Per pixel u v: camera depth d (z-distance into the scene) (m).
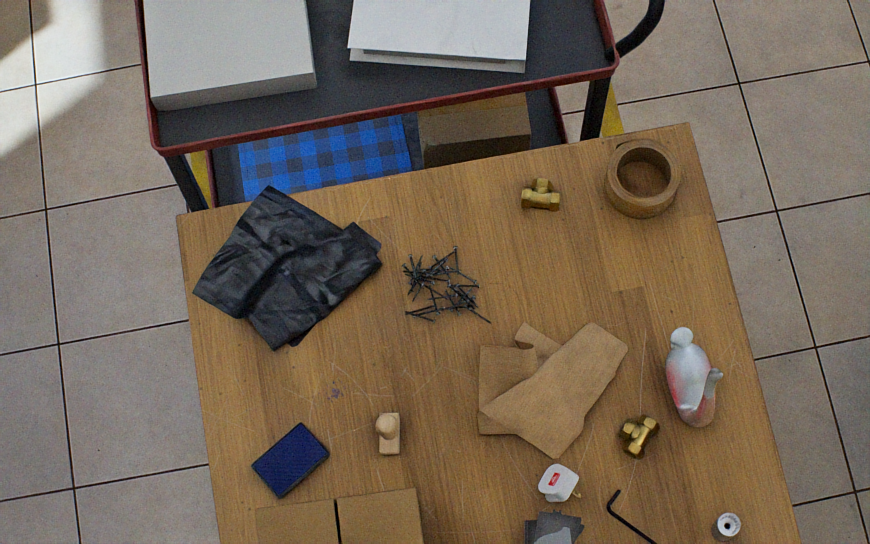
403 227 1.892
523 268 1.868
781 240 2.751
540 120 2.638
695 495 1.759
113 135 2.855
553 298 1.853
